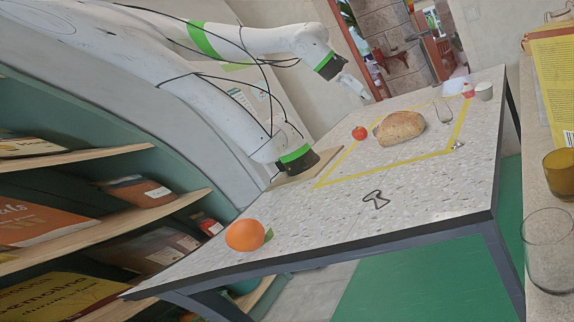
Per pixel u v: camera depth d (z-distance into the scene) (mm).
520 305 948
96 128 1672
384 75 3863
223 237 1094
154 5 1640
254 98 1918
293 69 2393
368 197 1003
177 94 1025
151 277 1002
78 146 1728
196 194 1790
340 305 1540
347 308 1510
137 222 1606
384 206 924
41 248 1558
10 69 1581
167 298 991
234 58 1162
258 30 1153
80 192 1810
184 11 1716
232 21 1901
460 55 6618
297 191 1236
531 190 683
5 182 1741
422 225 792
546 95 709
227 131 1082
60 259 1752
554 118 729
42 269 1731
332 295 1974
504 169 2158
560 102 690
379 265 1711
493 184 858
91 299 1662
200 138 1720
